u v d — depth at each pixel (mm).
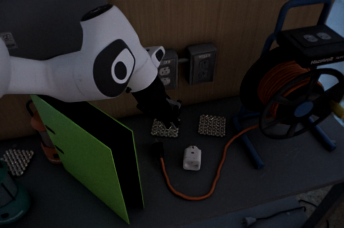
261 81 861
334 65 1285
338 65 1292
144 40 833
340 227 1558
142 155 901
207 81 942
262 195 798
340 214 1612
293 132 890
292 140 940
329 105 840
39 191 812
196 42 887
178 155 900
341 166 866
